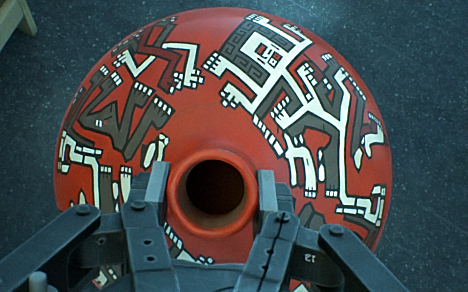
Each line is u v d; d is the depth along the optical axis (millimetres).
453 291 1422
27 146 1446
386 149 354
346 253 222
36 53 1511
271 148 321
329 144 327
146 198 246
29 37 1522
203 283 202
